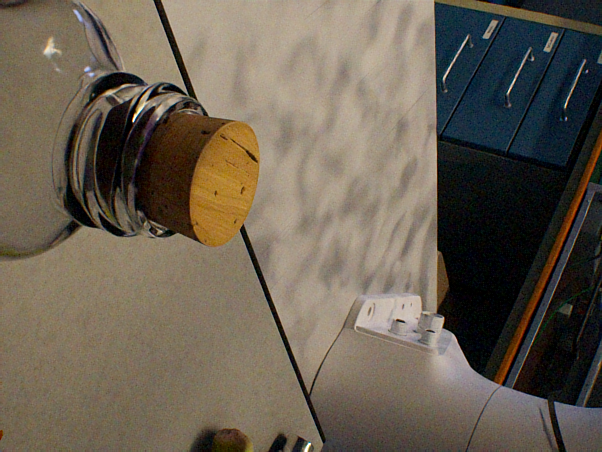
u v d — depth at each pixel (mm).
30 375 243
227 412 343
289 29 626
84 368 263
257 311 345
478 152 2027
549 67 2117
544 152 1958
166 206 112
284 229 688
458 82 2144
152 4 251
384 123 796
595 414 740
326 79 688
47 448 256
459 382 788
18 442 244
